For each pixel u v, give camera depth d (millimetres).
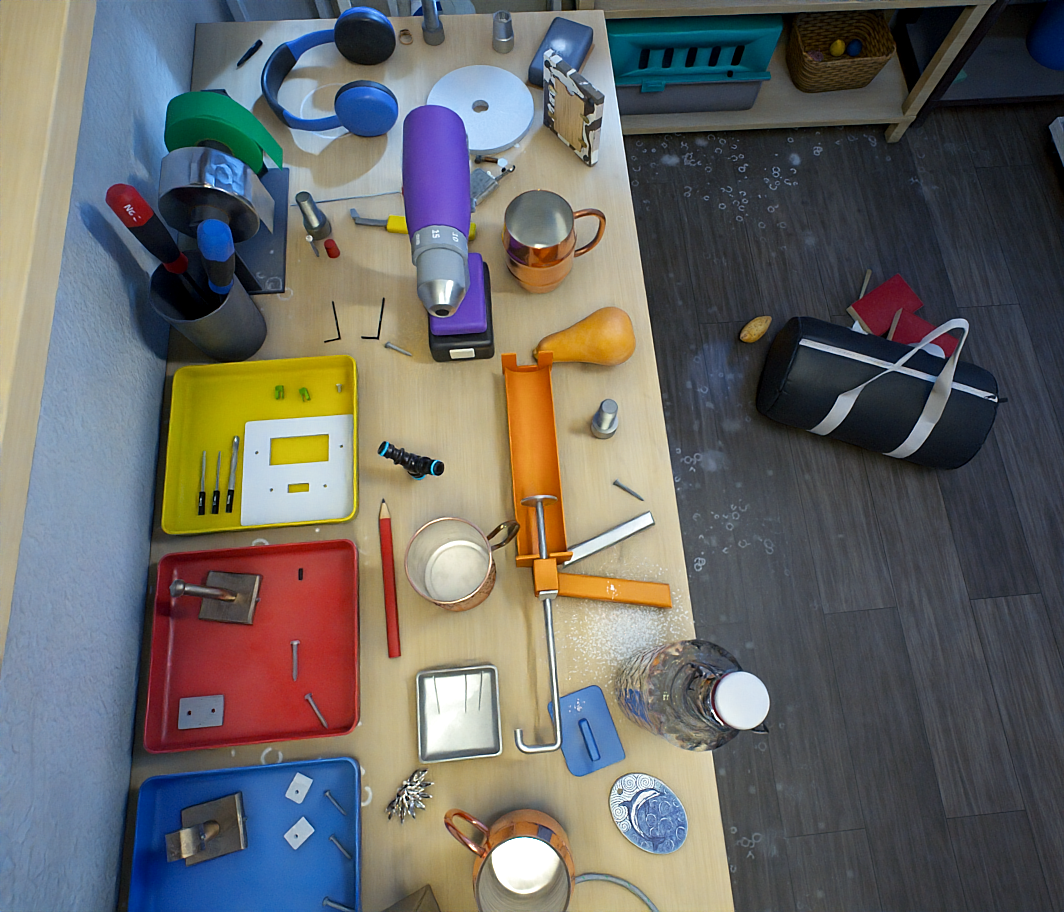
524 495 770
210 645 717
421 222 596
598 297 863
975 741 1497
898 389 1487
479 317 770
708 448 1680
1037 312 1833
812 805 1446
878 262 1861
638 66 1878
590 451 801
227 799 663
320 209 887
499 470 790
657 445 806
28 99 314
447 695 711
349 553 751
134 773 681
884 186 1939
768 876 1403
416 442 796
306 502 762
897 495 1662
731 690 405
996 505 1664
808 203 1911
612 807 683
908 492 1665
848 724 1498
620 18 1628
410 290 856
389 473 784
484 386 821
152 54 842
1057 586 1609
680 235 1863
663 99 1809
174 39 904
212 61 953
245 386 806
